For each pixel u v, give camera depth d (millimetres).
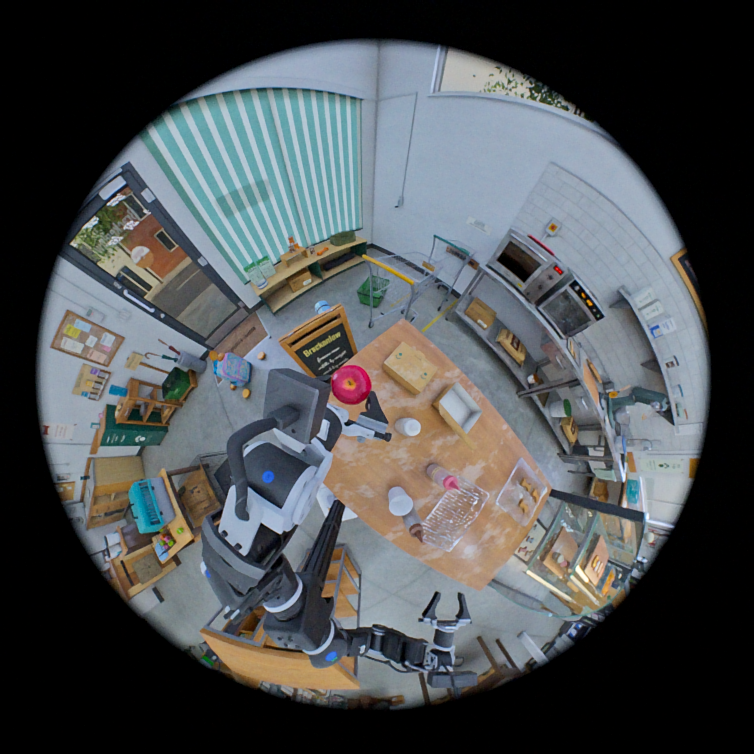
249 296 1542
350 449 473
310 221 1289
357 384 244
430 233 1462
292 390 80
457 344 1677
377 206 1552
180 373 1117
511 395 1480
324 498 722
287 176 653
